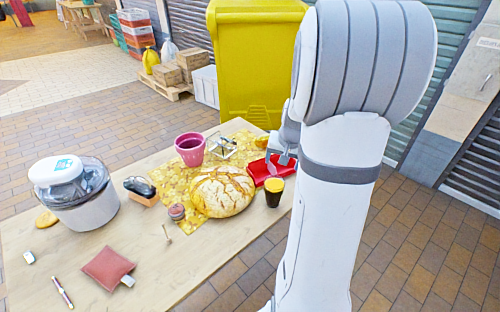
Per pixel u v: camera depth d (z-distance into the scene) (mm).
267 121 2466
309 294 251
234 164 1153
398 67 156
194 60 3415
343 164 192
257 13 1769
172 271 754
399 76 159
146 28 4826
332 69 160
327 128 186
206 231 868
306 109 188
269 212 935
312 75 167
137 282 726
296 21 1809
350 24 157
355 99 169
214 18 1734
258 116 2439
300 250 243
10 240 834
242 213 931
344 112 180
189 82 3540
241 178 981
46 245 820
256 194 1007
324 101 173
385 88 162
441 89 1764
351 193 202
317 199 212
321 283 243
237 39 1975
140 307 673
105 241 833
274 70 2165
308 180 215
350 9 161
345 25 156
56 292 703
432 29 152
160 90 3670
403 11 159
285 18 1784
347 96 168
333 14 160
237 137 1328
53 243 826
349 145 185
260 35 1965
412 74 156
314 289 247
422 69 155
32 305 675
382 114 180
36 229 869
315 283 244
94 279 732
